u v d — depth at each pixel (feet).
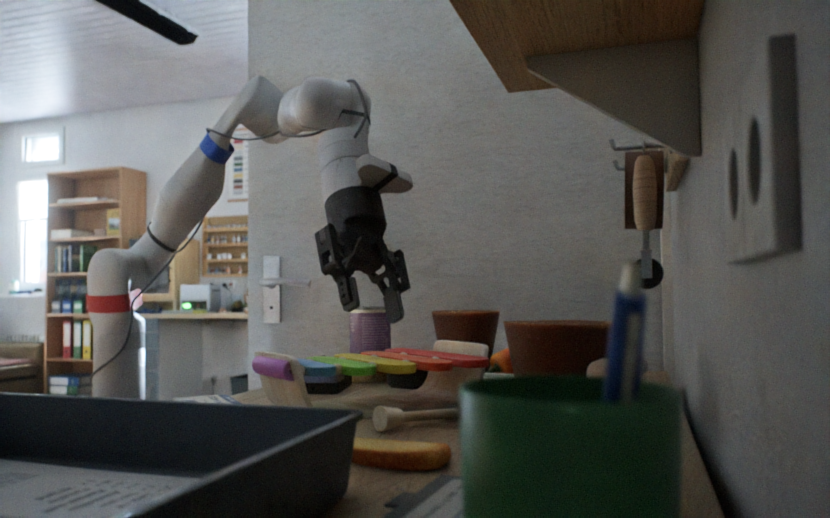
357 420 1.480
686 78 2.192
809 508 0.886
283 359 2.379
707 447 2.227
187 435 1.669
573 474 0.681
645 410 0.689
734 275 1.518
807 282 0.869
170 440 1.682
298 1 5.257
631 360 0.686
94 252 20.210
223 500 1.029
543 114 4.693
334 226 2.798
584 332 2.155
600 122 4.583
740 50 1.361
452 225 4.849
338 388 3.078
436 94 4.916
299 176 5.204
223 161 4.195
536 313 4.660
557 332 2.161
